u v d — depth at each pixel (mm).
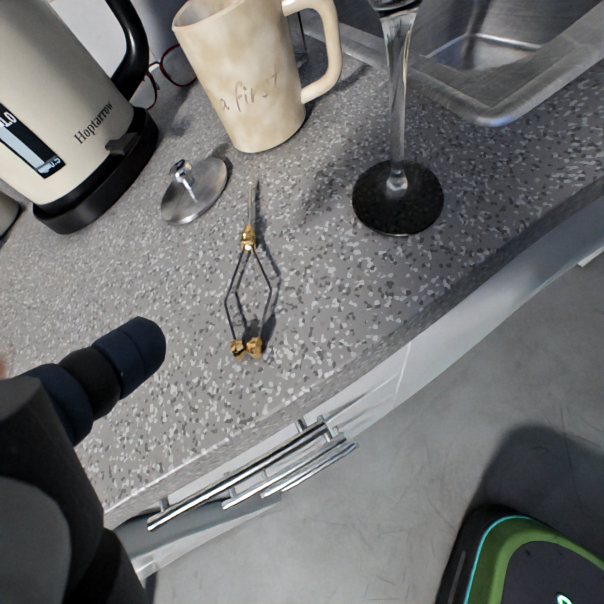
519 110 161
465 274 132
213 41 147
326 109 224
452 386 904
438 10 461
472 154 161
